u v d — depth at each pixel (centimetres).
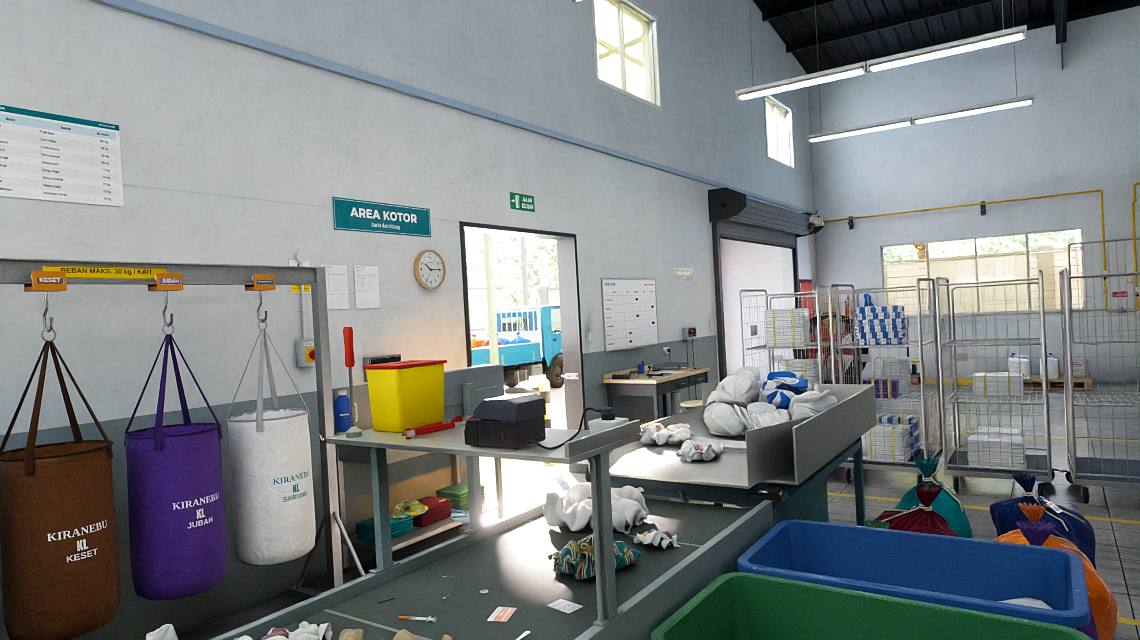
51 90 345.7
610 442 177.8
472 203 594.4
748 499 293.0
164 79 390.3
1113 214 1182.0
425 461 539.6
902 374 634.8
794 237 1311.1
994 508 336.1
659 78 889.8
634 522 262.0
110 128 366.4
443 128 569.2
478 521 258.3
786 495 286.0
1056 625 173.0
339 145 485.1
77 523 287.9
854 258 1409.9
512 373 1441.1
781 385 376.5
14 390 329.0
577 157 729.6
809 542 263.2
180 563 323.2
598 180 761.8
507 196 633.1
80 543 288.3
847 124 1407.3
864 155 1392.2
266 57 442.0
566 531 262.0
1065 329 560.2
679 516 273.2
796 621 206.3
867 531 252.3
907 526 311.6
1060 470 592.9
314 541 385.8
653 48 890.8
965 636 182.0
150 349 379.0
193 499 327.2
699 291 967.7
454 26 584.4
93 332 356.9
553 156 694.3
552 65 698.7
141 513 323.0
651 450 352.5
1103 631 268.9
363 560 488.6
